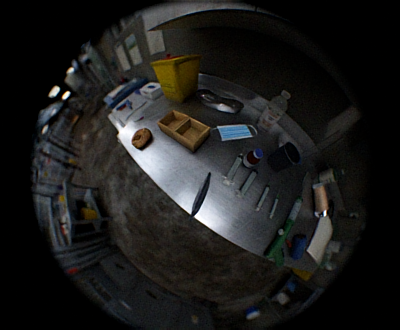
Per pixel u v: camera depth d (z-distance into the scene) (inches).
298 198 8.76
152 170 10.81
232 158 11.32
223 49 6.94
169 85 10.86
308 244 6.62
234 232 8.85
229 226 9.07
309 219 8.36
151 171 10.77
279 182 10.46
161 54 10.88
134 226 38.16
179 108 14.01
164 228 39.10
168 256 34.29
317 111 5.43
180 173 10.74
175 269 31.68
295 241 6.75
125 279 16.01
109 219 34.90
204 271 31.79
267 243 8.11
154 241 36.55
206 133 10.52
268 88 9.62
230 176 9.90
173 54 10.62
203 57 9.98
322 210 6.49
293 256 5.72
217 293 24.94
